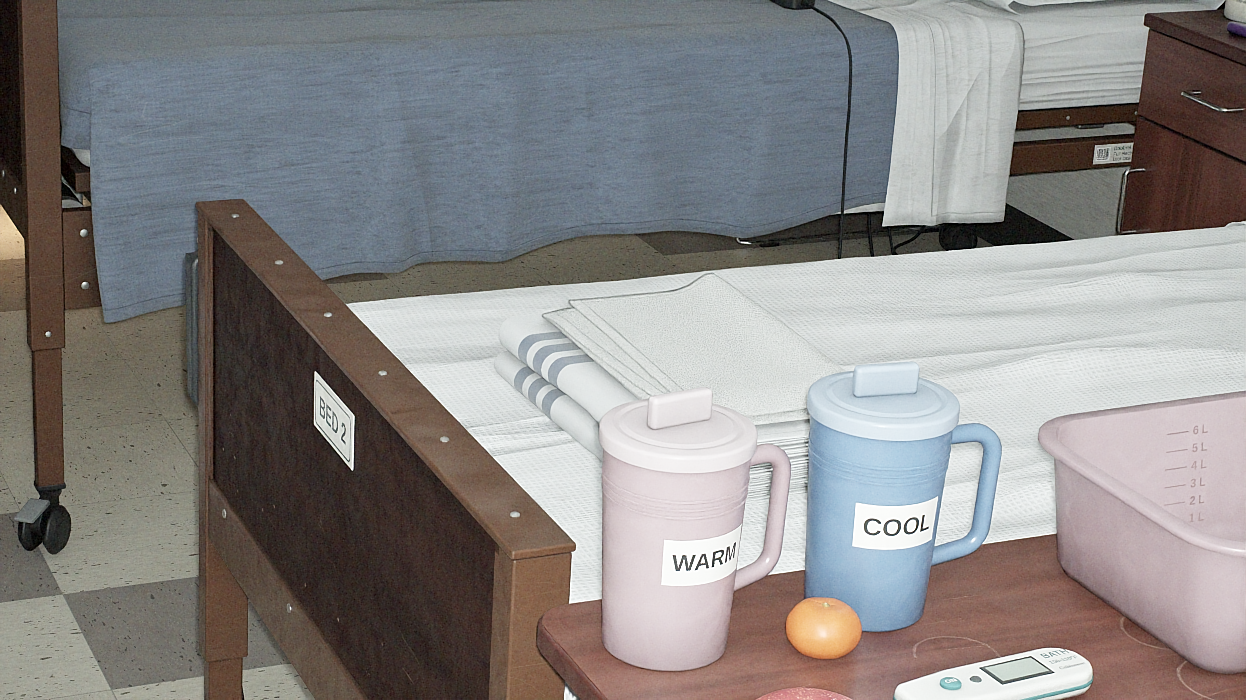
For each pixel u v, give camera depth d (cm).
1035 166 426.6
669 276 289.6
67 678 338.4
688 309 254.8
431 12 397.0
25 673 339.1
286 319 242.5
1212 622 177.6
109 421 424.0
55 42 349.9
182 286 369.6
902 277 294.3
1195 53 407.6
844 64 402.9
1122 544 184.7
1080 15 427.8
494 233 385.2
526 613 191.5
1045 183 527.4
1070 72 423.9
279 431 248.5
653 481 170.0
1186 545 177.0
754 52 396.1
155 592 364.2
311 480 239.8
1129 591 185.4
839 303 284.9
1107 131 505.3
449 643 206.9
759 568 181.7
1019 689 172.1
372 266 379.6
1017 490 234.2
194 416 428.2
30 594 361.4
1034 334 278.1
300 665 247.9
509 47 380.6
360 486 225.5
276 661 346.2
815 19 410.1
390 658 222.0
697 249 531.6
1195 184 410.8
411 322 270.6
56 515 371.3
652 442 170.5
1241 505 203.4
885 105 408.5
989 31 413.2
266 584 256.9
